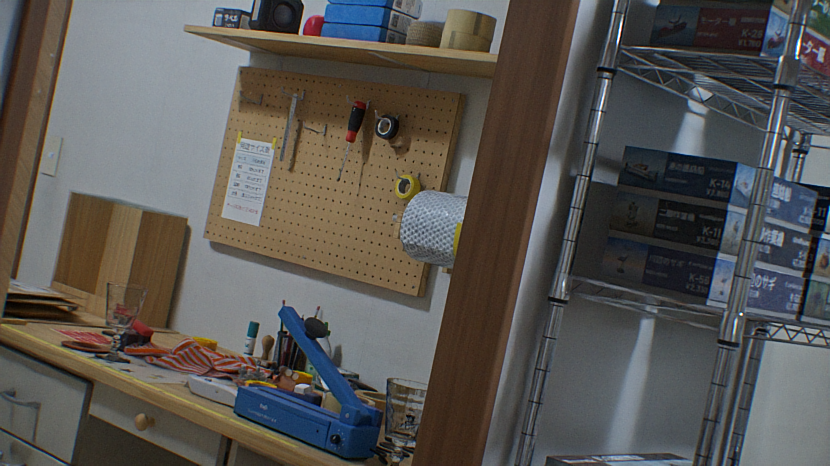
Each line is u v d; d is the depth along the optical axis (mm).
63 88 3796
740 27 1797
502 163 1895
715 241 1784
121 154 3564
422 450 1927
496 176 1899
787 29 1716
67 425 2591
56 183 3758
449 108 2756
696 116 2195
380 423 2395
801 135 2444
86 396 2570
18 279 3828
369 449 2176
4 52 1198
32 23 1205
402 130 2839
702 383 2383
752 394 2458
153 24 3541
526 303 1909
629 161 1889
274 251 3064
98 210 3483
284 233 3049
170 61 3470
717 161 1797
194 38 3413
